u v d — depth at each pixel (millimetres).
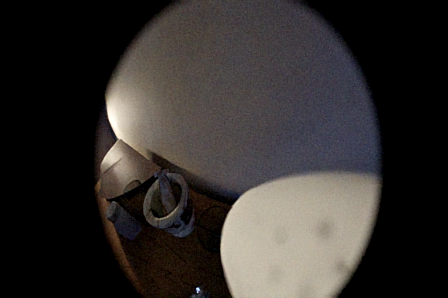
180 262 135
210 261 151
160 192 134
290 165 165
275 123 132
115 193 132
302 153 144
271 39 73
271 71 95
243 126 148
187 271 127
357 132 84
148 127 207
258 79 105
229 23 69
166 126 187
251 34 74
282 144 147
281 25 59
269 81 103
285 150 151
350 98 68
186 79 121
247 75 105
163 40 80
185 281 113
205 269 138
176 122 174
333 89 76
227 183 243
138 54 87
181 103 148
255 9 54
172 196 148
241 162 191
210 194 302
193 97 138
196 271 132
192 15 62
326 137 115
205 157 210
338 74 62
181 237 166
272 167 178
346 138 99
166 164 285
